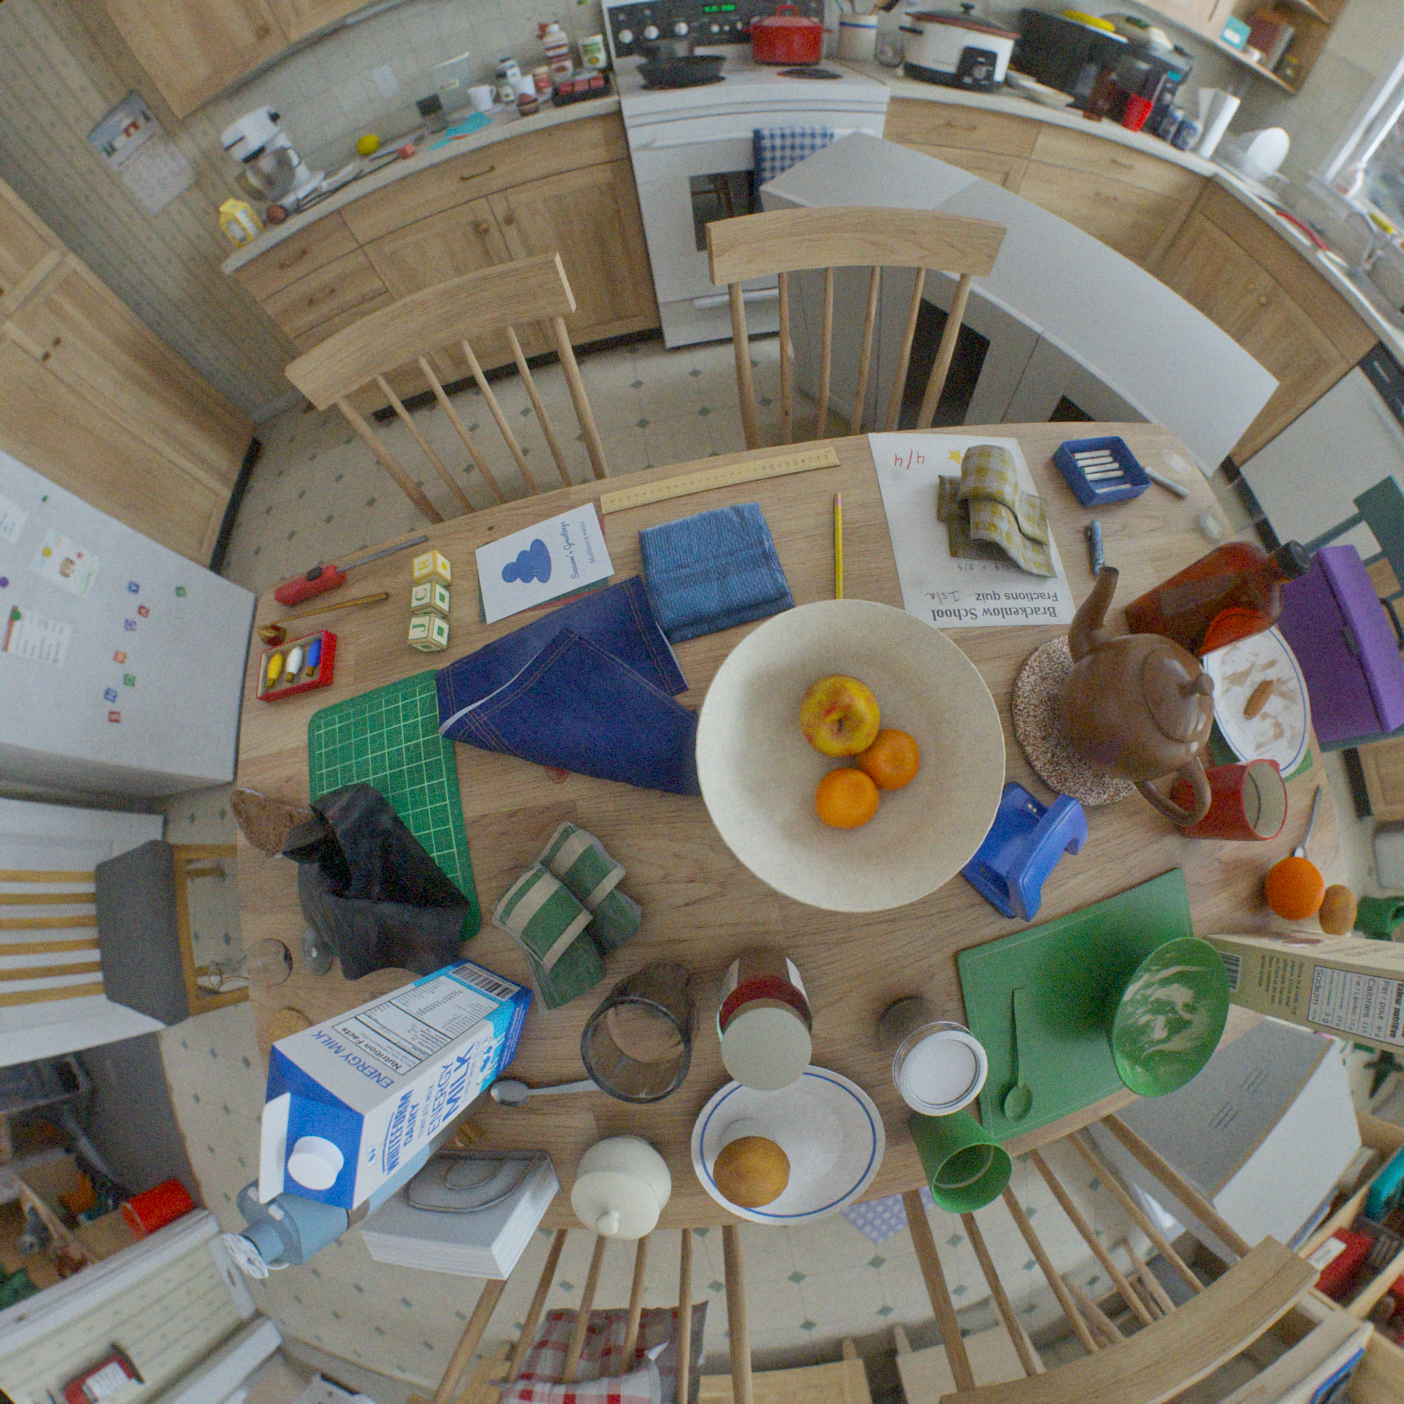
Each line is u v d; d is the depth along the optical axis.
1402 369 0.518
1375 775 0.875
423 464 1.531
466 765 0.447
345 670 0.486
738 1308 0.315
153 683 0.929
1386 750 0.835
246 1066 0.956
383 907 0.349
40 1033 0.478
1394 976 0.143
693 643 0.470
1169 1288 0.522
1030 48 0.707
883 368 1.062
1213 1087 0.546
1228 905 0.360
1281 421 1.014
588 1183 0.277
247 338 1.336
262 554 1.492
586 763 0.419
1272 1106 0.410
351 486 1.539
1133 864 0.384
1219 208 0.836
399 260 1.017
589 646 0.470
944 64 0.682
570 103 0.741
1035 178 0.989
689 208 1.057
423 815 0.432
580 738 0.426
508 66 0.755
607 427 1.511
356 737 0.459
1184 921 0.357
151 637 0.931
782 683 0.414
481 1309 0.300
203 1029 0.983
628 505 0.518
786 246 0.478
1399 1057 0.649
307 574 0.488
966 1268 0.750
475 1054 0.288
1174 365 0.546
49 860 0.696
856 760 0.399
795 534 0.499
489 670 0.471
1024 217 0.627
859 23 0.718
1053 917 0.379
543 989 0.359
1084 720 0.352
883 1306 0.731
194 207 0.723
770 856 0.342
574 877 0.388
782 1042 0.263
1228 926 0.353
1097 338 0.587
